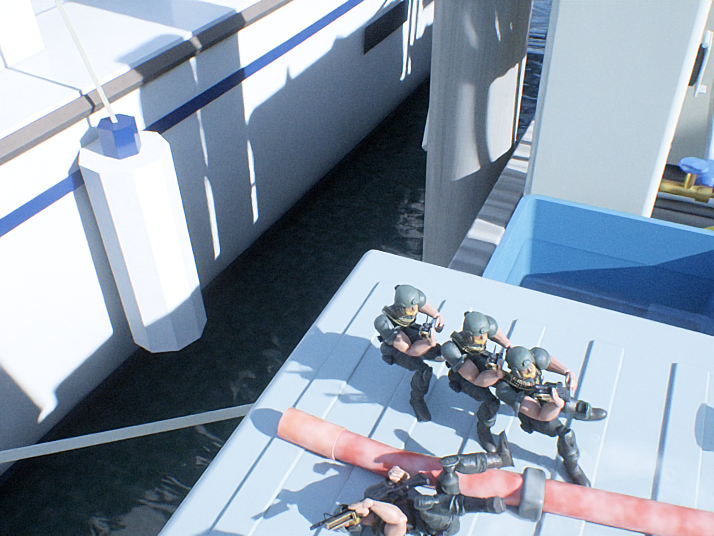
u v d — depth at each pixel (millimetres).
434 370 606
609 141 1248
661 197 1665
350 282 707
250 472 531
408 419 565
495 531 490
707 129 1425
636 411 569
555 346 629
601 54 1167
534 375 478
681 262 1207
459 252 1398
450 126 1699
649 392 584
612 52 1158
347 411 577
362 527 492
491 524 494
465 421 565
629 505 478
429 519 450
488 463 477
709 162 1448
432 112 1739
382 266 725
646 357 615
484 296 684
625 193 1293
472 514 497
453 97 1651
